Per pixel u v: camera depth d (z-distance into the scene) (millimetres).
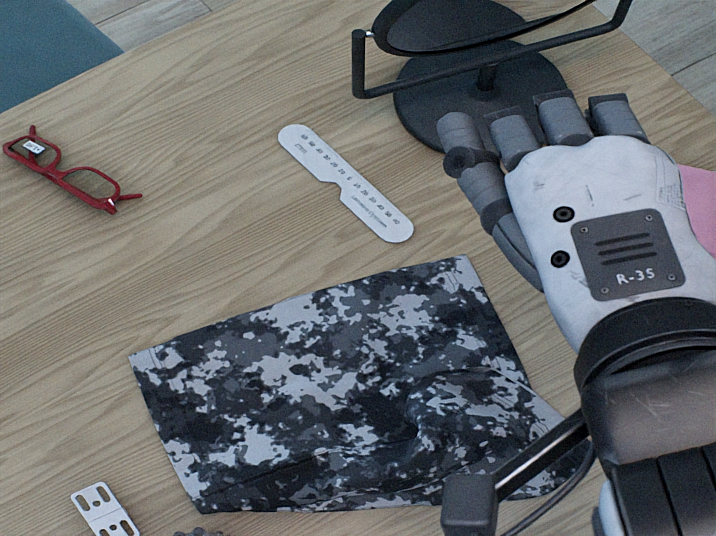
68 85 1076
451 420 931
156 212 1030
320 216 1030
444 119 519
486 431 928
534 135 501
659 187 459
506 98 1051
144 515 937
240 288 1006
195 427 961
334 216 1030
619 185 460
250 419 964
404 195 1037
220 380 975
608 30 1000
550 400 973
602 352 419
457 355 984
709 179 1024
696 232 1010
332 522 937
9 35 1413
